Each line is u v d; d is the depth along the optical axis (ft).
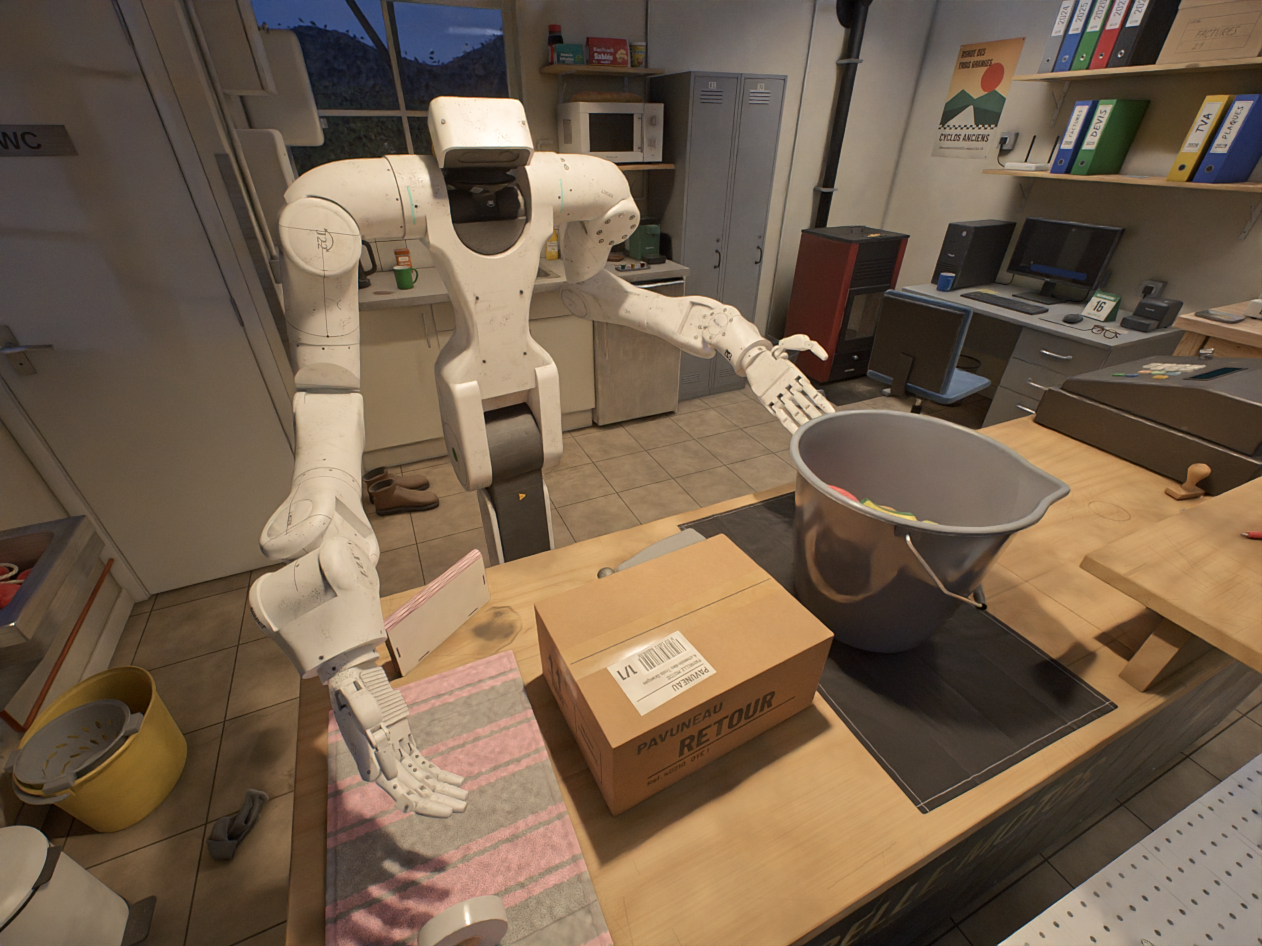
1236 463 3.521
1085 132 8.980
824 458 2.790
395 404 9.034
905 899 2.605
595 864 1.845
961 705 2.349
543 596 2.901
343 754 2.156
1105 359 8.306
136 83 4.745
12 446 5.559
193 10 4.875
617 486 9.228
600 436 10.726
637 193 10.811
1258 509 2.703
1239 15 7.116
